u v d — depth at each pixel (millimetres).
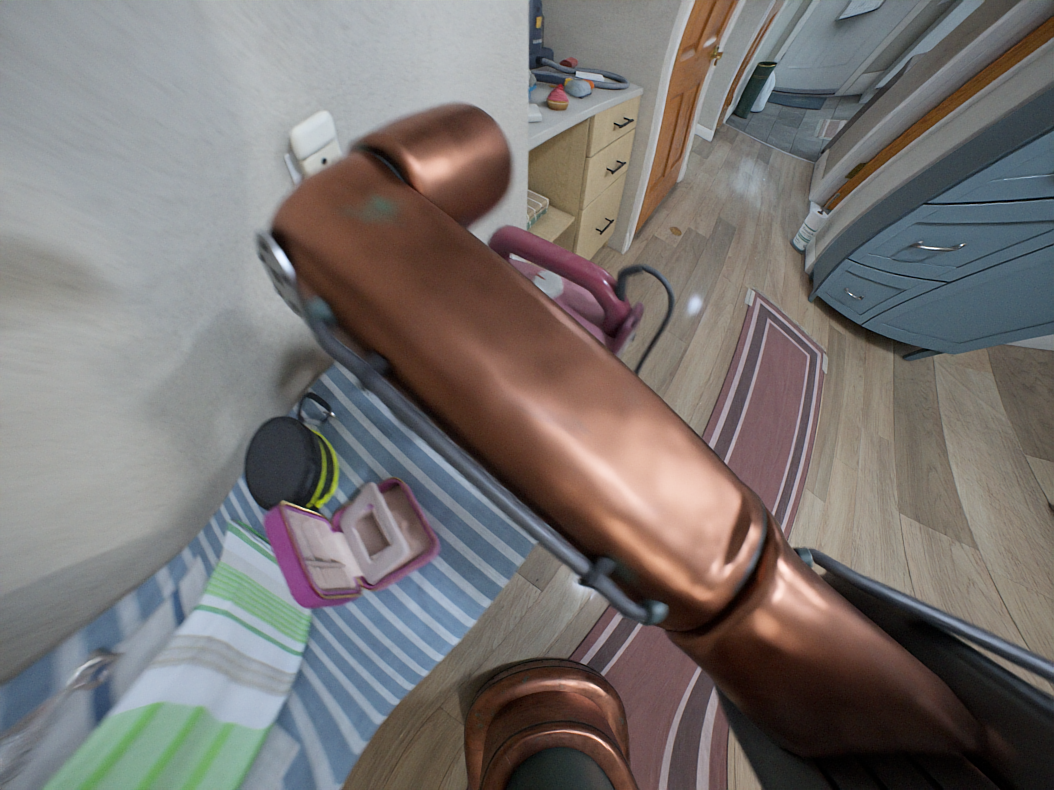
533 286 129
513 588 1099
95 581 330
